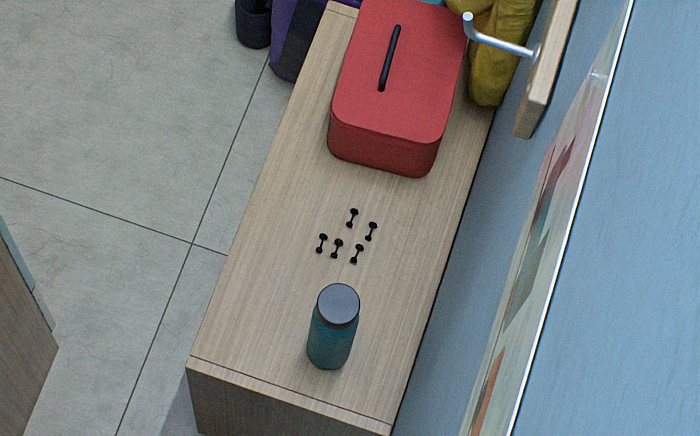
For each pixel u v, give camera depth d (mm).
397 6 1818
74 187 2315
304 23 2137
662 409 288
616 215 451
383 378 1757
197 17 2456
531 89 922
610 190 486
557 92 895
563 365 457
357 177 1860
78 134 2353
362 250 1813
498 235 1006
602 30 720
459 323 1118
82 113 2368
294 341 1767
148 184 2327
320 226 1829
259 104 2399
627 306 374
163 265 2275
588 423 372
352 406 1740
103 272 2262
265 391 1739
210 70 2417
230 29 2451
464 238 1573
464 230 1649
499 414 574
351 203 1845
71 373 2194
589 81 671
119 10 2450
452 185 1866
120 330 2227
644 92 481
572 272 515
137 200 2315
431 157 1808
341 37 1940
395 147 1782
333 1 1961
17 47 2408
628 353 349
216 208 2320
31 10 2438
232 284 1790
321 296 1564
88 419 2168
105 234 2288
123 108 2377
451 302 1370
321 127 1884
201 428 2126
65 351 2207
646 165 422
